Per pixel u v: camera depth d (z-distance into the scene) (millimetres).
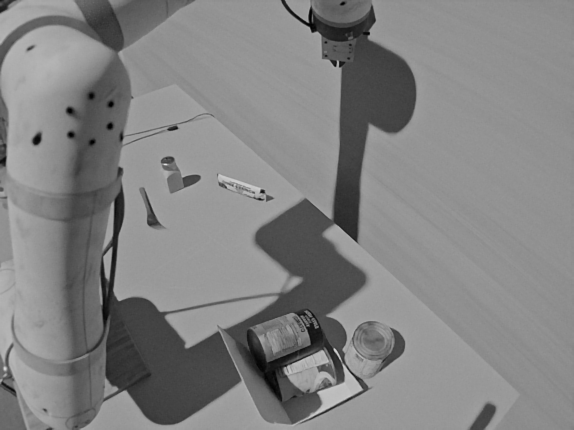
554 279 598
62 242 293
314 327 625
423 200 821
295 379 614
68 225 287
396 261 998
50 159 250
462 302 840
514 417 809
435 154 737
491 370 687
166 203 996
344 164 1012
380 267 870
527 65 490
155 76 2169
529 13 446
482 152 638
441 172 743
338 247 909
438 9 575
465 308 839
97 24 357
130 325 745
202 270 851
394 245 977
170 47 1746
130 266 850
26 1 315
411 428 615
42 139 244
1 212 957
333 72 884
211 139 1203
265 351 581
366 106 844
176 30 1591
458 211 747
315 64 925
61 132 243
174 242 905
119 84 258
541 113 506
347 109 904
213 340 733
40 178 256
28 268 300
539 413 729
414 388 669
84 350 374
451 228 782
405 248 944
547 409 703
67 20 289
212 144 1184
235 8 1109
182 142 1190
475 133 634
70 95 232
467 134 650
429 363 705
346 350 726
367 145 901
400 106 759
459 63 595
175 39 1646
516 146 572
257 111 1289
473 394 654
